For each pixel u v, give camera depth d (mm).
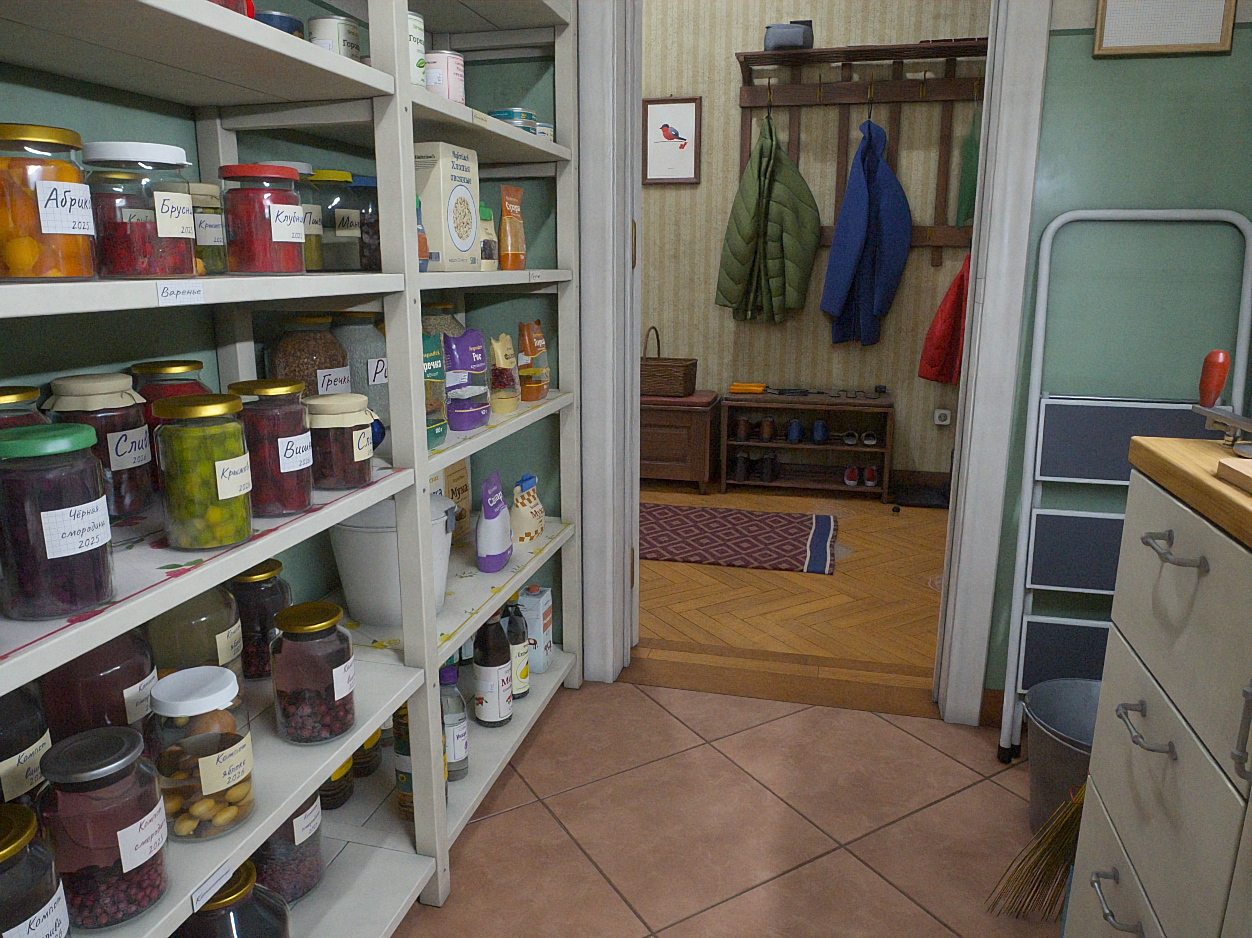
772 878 1517
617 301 2037
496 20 1813
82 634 712
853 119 3867
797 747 1930
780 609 2704
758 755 1898
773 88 3889
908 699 2142
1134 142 1697
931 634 2519
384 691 1269
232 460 896
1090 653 1796
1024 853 1575
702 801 1734
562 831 1641
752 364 4213
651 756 1894
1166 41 1641
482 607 1581
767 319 3997
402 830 1485
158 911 830
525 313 2082
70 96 1037
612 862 1555
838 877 1516
